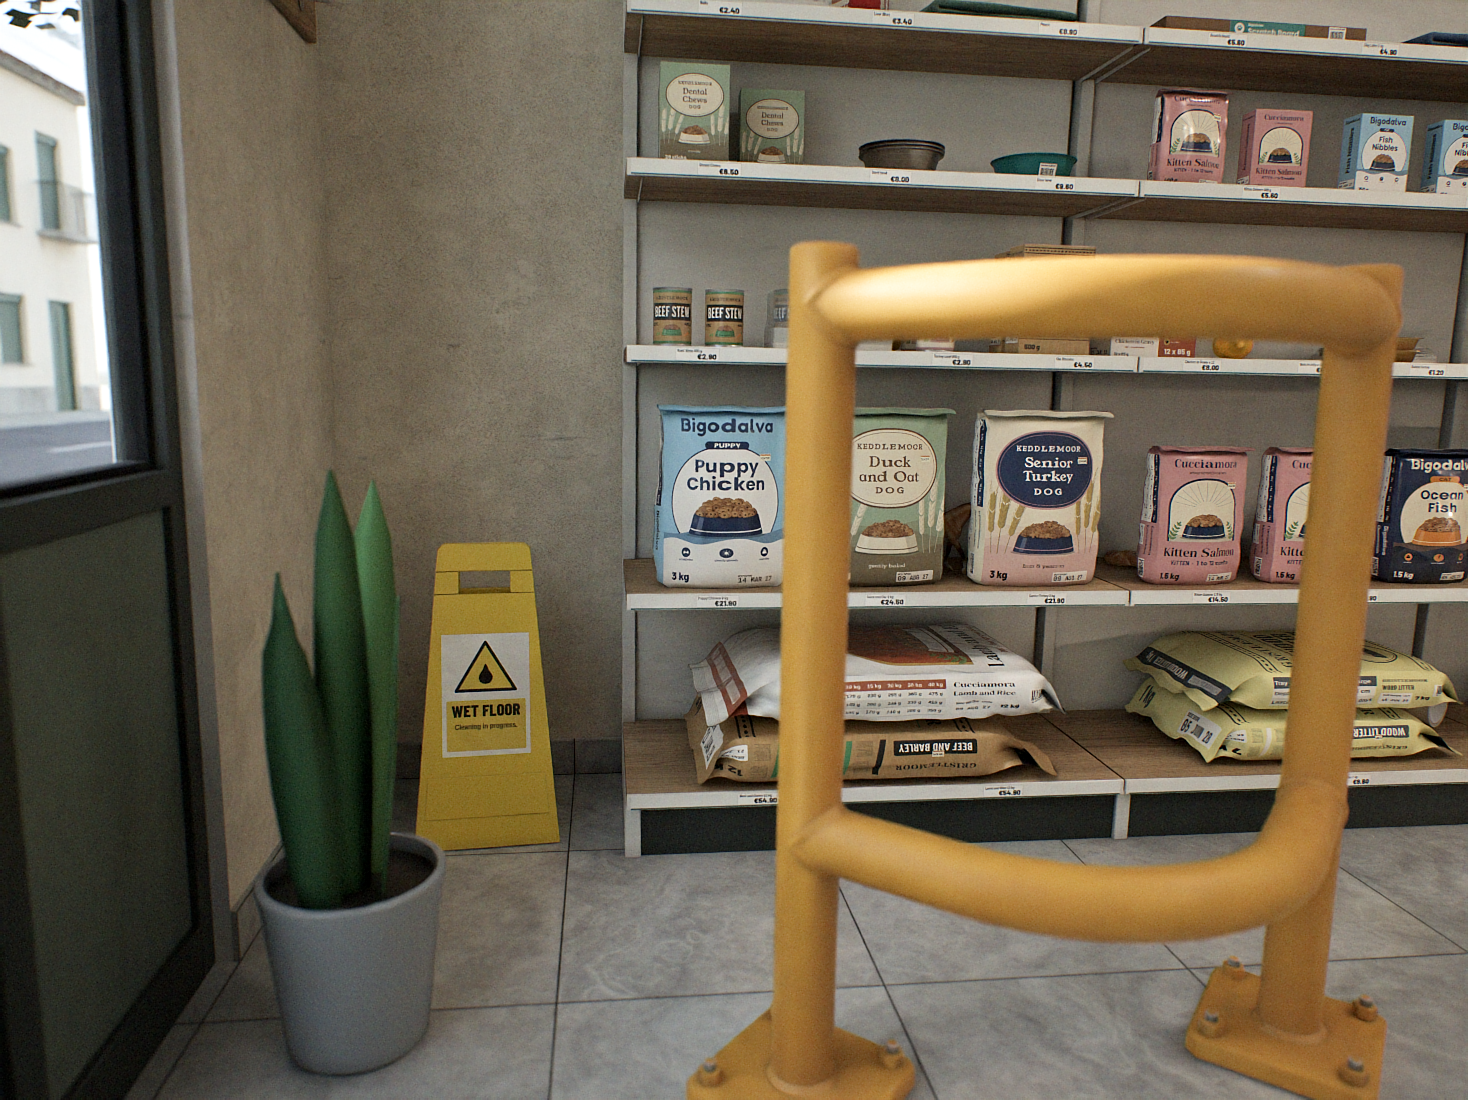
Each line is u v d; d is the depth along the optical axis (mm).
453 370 2232
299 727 1264
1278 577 2138
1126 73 2196
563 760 2393
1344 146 2129
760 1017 1448
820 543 1189
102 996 1271
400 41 2114
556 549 2321
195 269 1467
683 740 2238
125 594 1333
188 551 1507
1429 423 2491
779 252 2239
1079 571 2071
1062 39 1989
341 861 1327
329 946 1290
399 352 2212
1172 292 980
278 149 1840
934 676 1979
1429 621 2559
